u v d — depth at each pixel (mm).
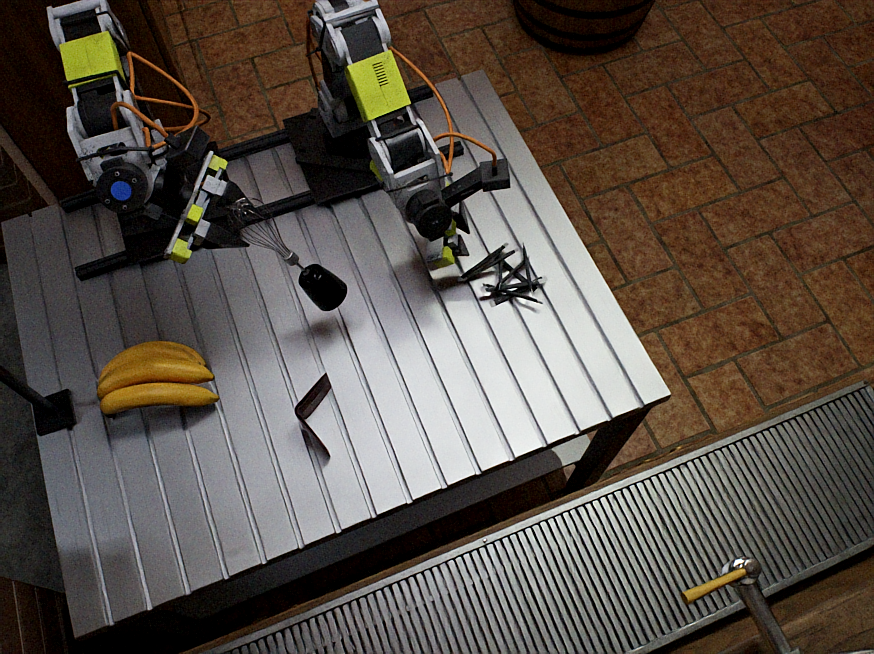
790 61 2498
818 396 1230
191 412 1189
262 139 1409
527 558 1101
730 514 1142
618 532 1113
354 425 1178
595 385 1208
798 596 1092
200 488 1145
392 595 1093
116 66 963
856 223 2211
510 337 1245
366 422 1180
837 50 2522
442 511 1611
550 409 1189
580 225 2212
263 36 2555
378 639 1067
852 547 1098
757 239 2187
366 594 1073
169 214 1002
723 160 2314
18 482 1878
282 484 1150
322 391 1178
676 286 2119
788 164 2307
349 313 1266
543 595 1092
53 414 1172
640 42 2535
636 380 1210
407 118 1065
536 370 1218
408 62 1130
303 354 1233
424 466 1149
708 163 2309
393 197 1065
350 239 1332
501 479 1641
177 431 1176
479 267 1292
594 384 1209
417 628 1056
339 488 1134
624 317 1260
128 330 1254
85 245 1328
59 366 1238
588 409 1188
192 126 998
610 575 1086
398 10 2607
